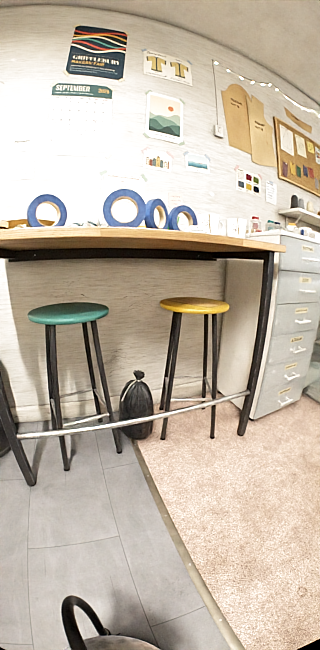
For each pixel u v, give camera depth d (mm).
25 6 450
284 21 539
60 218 643
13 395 995
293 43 688
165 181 1008
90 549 466
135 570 411
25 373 995
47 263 924
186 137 981
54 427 957
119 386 1182
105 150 879
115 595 333
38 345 990
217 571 395
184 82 883
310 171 1302
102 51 706
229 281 1200
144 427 940
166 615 280
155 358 1215
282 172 1215
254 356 892
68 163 844
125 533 532
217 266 1215
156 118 906
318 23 455
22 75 634
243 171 1133
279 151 1172
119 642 104
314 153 1286
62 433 666
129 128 883
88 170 882
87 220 938
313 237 960
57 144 802
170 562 437
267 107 1081
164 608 300
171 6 590
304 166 1272
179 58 831
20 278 898
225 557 436
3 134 705
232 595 316
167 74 845
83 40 653
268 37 705
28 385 1012
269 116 1102
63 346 1033
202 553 459
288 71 962
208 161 1050
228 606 287
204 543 492
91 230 529
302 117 1193
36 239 511
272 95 1069
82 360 1081
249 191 1176
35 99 701
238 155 1099
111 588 352
